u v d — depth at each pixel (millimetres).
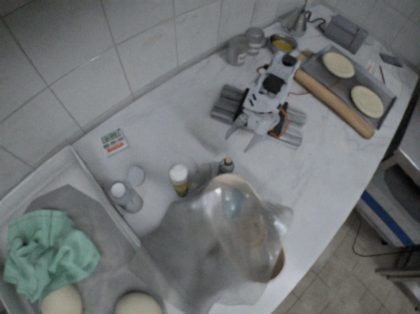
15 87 388
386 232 1254
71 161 590
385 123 735
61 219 517
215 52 852
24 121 464
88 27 424
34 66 393
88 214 537
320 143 674
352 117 678
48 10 329
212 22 702
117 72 590
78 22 397
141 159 620
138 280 481
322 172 632
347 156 661
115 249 507
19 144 493
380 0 847
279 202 589
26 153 531
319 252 536
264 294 491
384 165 816
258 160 637
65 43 411
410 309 1185
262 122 424
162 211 564
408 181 1151
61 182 567
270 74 400
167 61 704
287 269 517
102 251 502
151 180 597
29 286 427
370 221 1319
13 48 328
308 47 882
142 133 655
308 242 547
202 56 815
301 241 547
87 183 571
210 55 845
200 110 699
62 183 566
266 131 435
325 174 630
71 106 553
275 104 409
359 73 841
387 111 749
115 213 486
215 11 667
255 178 614
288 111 674
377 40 1014
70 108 555
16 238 465
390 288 1264
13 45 324
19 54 347
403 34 870
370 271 1322
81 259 478
